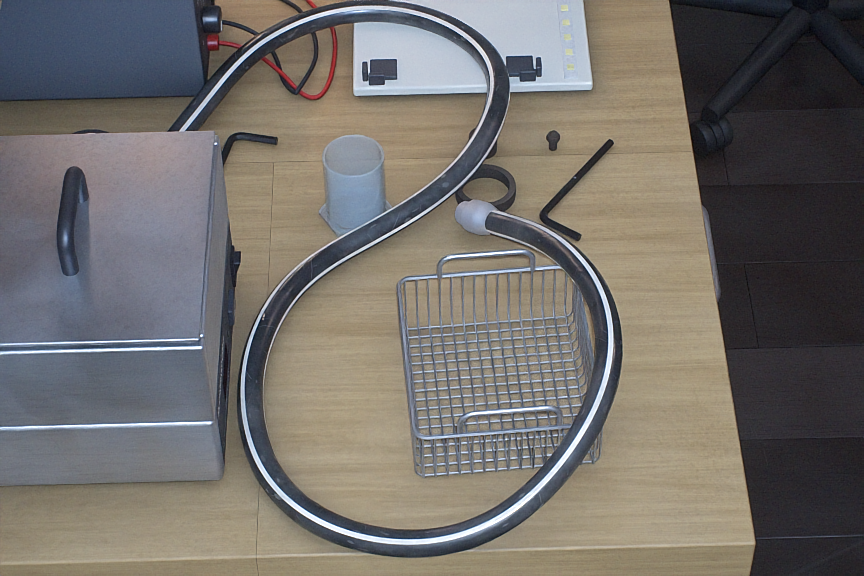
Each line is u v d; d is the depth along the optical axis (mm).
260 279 1330
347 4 1477
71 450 1183
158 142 1222
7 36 1398
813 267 2502
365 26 1486
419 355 1282
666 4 1518
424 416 1249
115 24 1392
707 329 1296
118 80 1431
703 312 1306
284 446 1235
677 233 1354
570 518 1195
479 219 1327
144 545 1186
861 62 2620
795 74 2747
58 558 1180
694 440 1234
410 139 1420
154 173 1204
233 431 1243
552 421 1246
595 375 1185
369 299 1317
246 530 1192
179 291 1138
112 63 1419
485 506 1202
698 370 1272
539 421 1246
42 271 1150
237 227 1363
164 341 1114
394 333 1296
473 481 1215
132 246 1163
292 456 1229
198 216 1179
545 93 1451
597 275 1235
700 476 1215
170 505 1205
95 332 1118
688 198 1377
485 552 1181
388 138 1421
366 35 1479
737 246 2528
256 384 1248
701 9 2843
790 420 2338
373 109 1442
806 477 2281
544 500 1159
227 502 1206
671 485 1211
